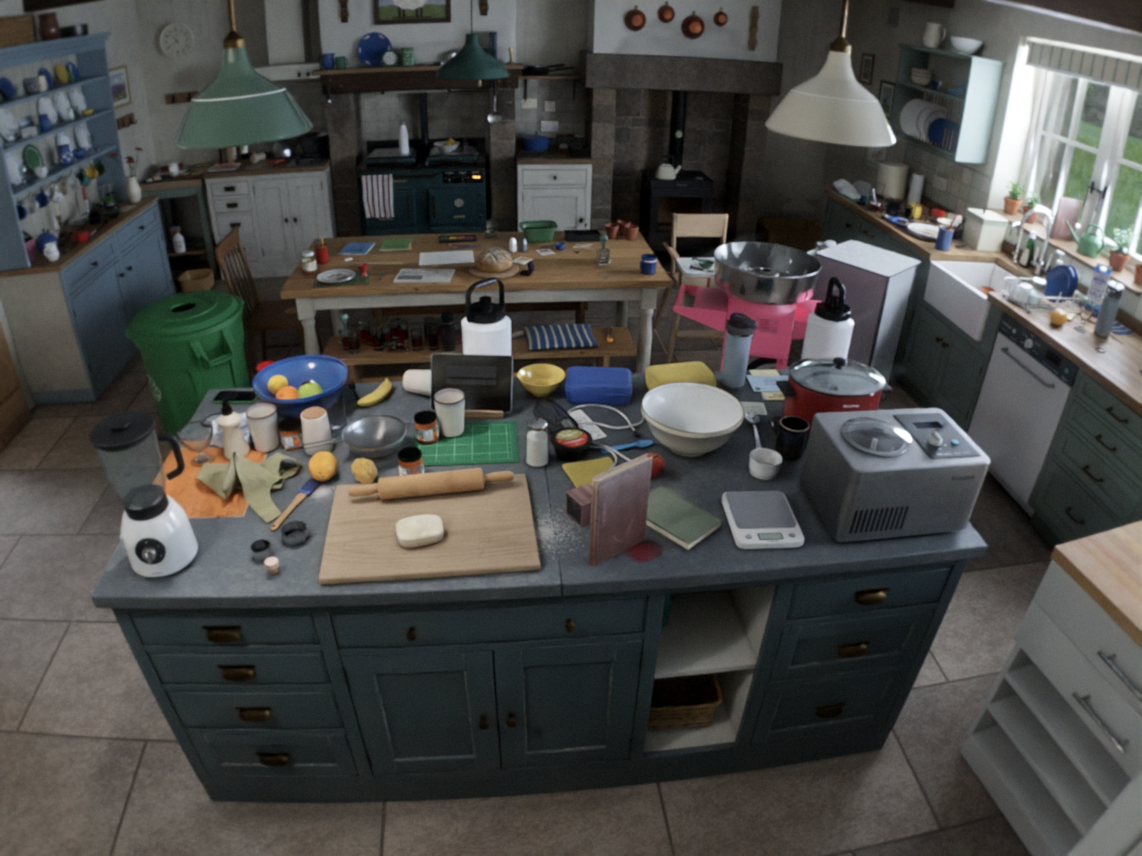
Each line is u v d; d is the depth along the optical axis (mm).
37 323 3780
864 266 3780
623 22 5362
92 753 2100
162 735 2203
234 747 1892
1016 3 2587
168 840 1881
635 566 1699
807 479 1922
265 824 1975
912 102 4615
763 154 6031
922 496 1721
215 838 1912
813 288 3406
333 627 1690
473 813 2070
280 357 4624
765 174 6544
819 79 1595
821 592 1809
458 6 5179
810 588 1796
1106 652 1593
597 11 5299
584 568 1689
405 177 5484
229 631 1635
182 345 3256
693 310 3532
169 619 1612
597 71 5512
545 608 1717
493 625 1727
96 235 4104
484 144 6088
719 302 3597
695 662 1970
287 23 5161
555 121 6062
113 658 2461
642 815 2081
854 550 1756
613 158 6296
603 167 5946
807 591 1800
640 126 6179
